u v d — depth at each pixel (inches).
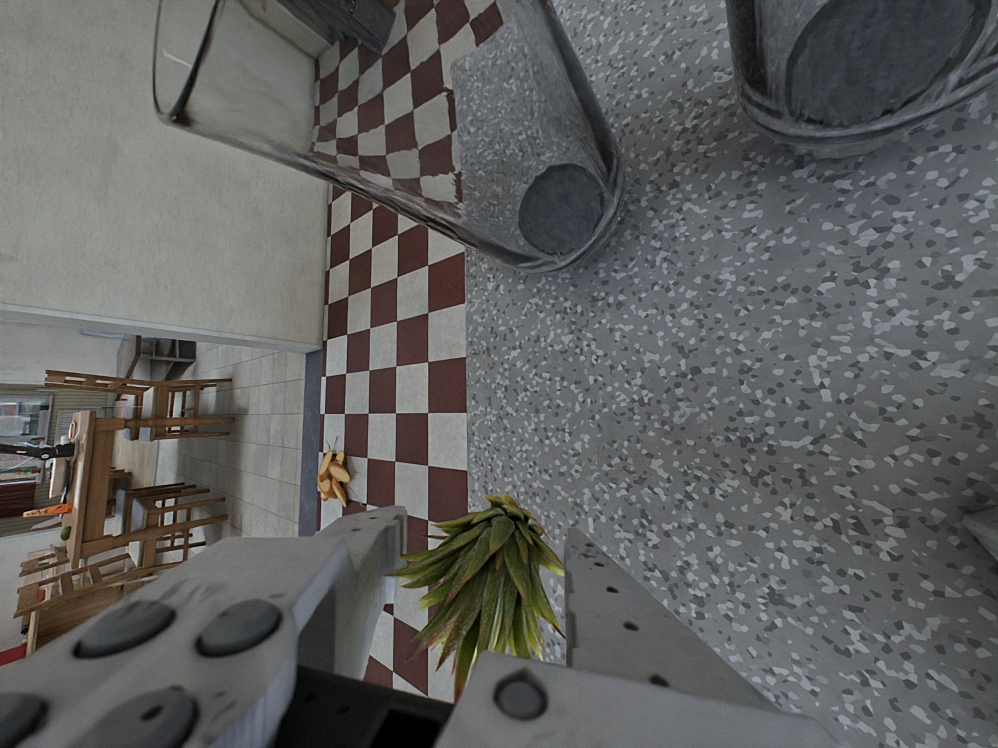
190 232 59.07
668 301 5.72
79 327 52.81
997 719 3.52
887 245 4.25
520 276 7.60
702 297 5.43
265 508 87.17
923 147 4.14
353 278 70.03
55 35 48.94
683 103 5.83
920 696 3.83
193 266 58.99
